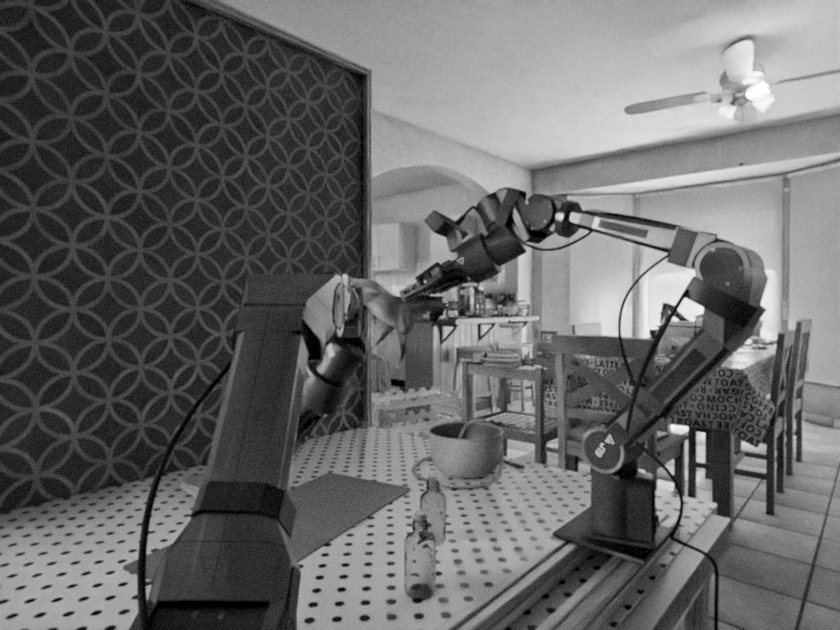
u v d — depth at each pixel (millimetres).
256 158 1268
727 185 5164
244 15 1220
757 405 2304
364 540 805
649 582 685
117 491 1013
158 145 1097
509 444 3984
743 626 1751
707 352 647
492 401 4763
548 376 2533
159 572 314
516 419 2823
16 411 922
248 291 449
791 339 2854
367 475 1106
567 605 580
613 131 4641
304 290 450
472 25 2861
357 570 715
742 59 2688
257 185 1271
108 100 1025
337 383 767
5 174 907
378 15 2761
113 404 1038
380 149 4185
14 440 920
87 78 998
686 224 5442
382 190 7101
